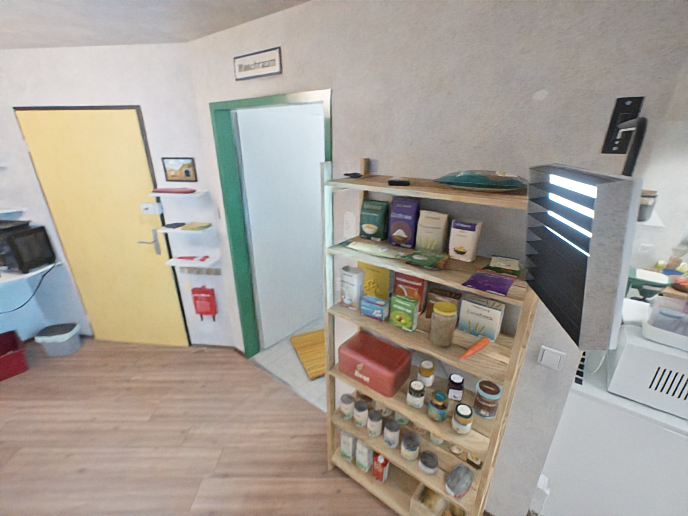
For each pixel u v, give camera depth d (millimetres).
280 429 2122
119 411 2261
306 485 1783
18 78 2234
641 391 1228
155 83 2134
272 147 2445
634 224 475
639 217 1533
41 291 2941
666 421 1177
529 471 1411
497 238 1203
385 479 1705
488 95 1083
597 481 1387
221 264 2596
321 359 2723
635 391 1240
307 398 2370
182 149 2280
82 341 3030
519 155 1079
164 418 2205
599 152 950
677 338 1152
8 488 1768
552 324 1172
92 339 3060
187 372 2633
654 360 1174
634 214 470
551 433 1297
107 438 2060
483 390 1293
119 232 2574
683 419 1185
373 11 1238
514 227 1155
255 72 1716
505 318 1274
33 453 1963
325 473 1846
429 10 1117
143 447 2000
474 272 1065
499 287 946
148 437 2066
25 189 2560
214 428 2130
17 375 2601
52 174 2454
